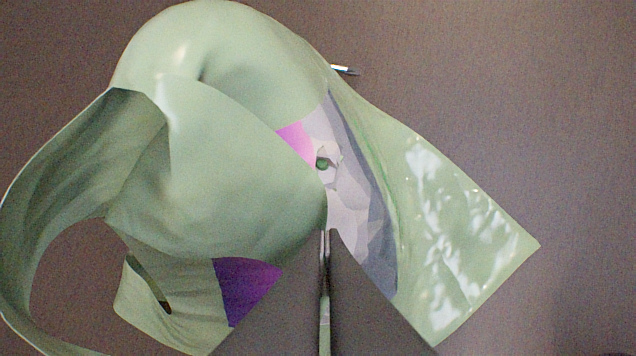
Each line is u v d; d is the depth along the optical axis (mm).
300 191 175
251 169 146
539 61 360
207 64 126
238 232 158
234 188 141
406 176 336
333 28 377
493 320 313
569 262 320
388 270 255
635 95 349
